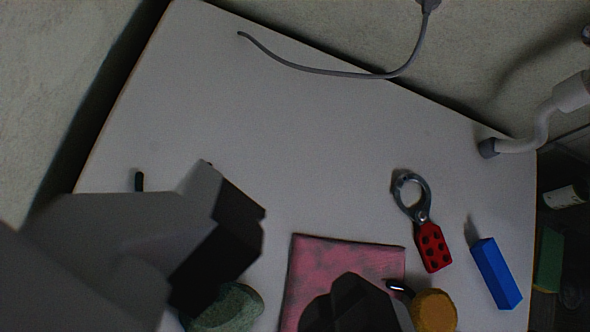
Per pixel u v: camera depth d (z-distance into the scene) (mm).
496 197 536
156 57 442
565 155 636
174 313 347
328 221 439
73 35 335
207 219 52
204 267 56
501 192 543
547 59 480
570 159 643
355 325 63
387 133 512
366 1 483
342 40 559
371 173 482
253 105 463
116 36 458
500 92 567
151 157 398
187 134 422
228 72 468
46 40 286
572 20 414
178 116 426
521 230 530
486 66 526
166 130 415
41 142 344
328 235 433
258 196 423
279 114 470
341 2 495
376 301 70
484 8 441
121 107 406
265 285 388
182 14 476
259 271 392
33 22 256
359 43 556
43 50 288
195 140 423
